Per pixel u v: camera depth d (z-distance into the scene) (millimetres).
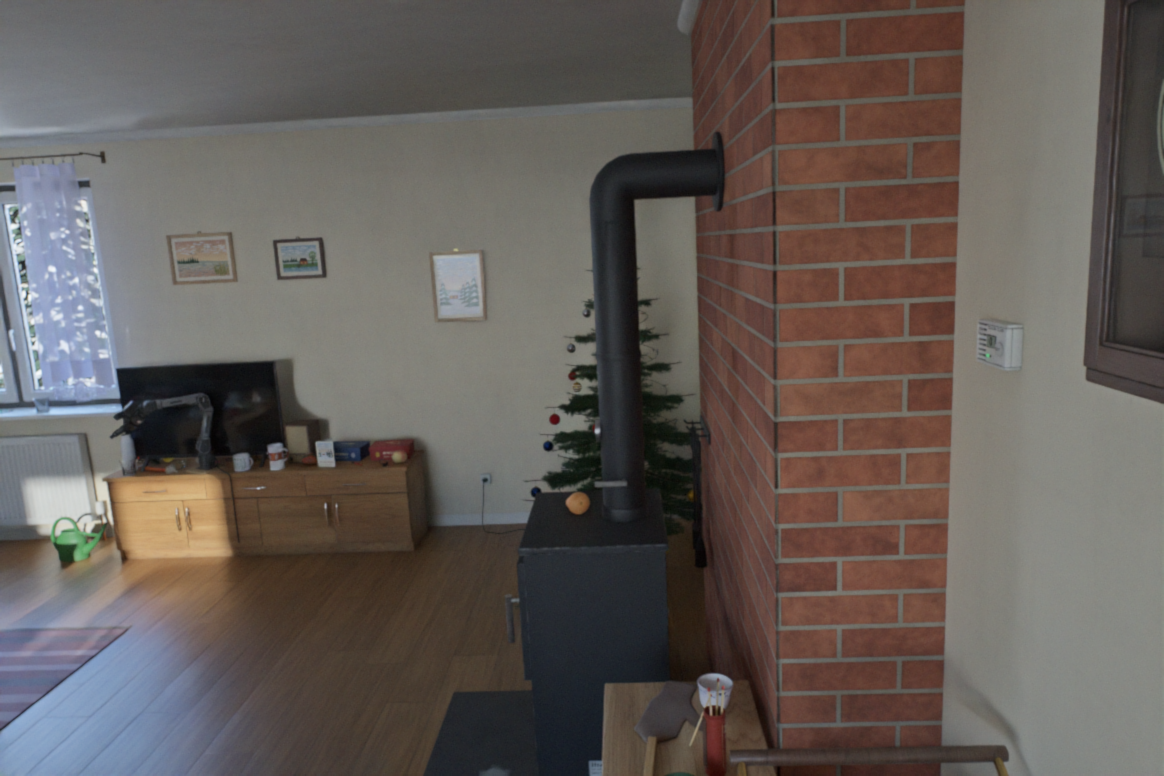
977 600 1536
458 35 3035
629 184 2286
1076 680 1201
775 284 1590
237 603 4180
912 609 1697
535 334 4954
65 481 5164
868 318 1594
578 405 4290
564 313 4923
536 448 5083
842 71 1514
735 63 1950
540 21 2902
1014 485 1370
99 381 4870
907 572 1683
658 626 2318
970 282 1509
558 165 4768
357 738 2961
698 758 1727
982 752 1332
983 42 1417
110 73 3353
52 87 3555
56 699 3337
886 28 1497
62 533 4894
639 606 2310
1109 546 1104
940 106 1518
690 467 4381
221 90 3798
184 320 5039
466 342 4983
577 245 4847
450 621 3855
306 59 3285
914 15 1491
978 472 1509
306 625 3891
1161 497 992
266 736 3003
